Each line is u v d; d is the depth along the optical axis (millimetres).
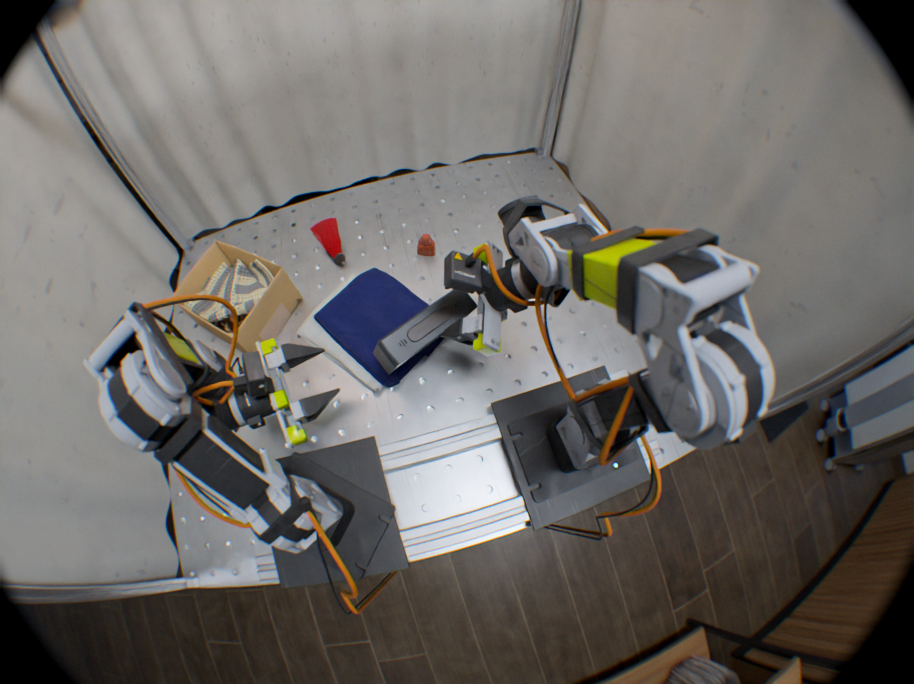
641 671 787
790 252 340
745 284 188
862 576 600
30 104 225
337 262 716
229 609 1008
